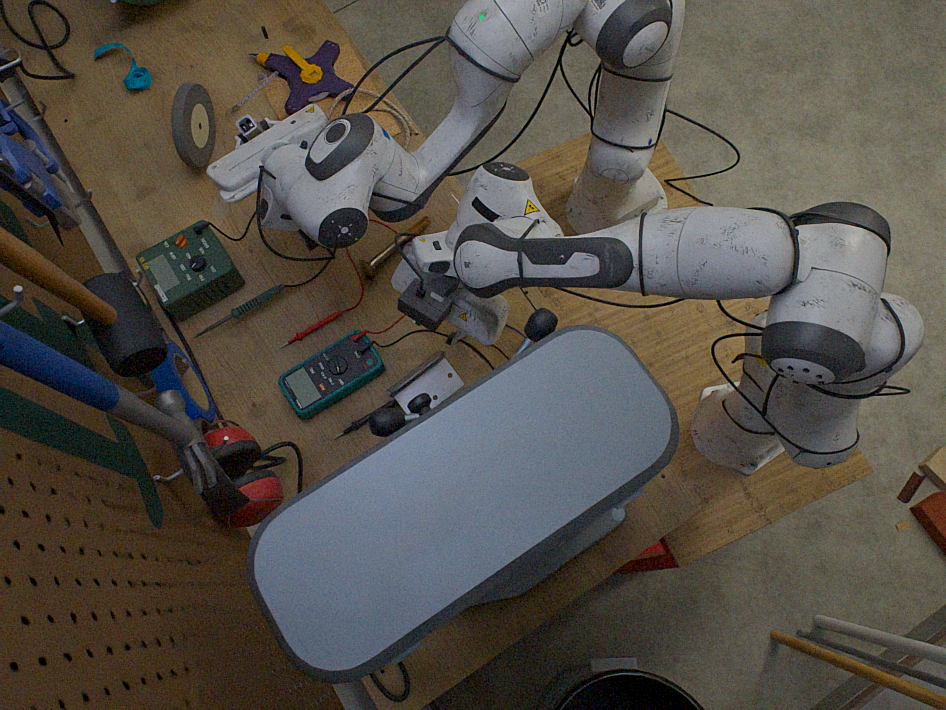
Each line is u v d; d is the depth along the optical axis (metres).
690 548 1.384
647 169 1.556
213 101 1.483
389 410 0.697
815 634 2.002
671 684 1.463
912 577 2.045
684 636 2.004
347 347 1.278
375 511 0.578
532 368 0.612
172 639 0.588
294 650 0.548
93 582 0.507
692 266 0.823
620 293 1.544
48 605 0.439
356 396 1.291
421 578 0.562
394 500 0.580
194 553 0.740
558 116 2.518
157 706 0.490
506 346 1.316
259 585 0.562
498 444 0.593
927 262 2.333
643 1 0.910
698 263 0.818
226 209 1.407
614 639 2.004
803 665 1.979
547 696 1.792
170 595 0.620
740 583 2.044
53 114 1.477
